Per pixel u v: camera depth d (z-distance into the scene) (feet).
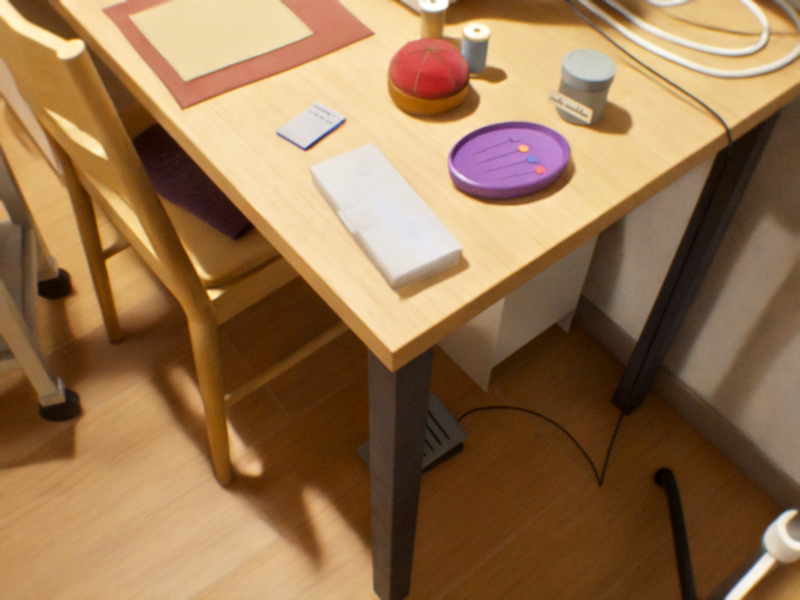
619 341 4.653
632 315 4.483
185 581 3.873
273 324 4.867
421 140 2.229
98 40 2.520
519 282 1.999
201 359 3.368
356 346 4.780
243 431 4.409
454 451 4.279
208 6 2.631
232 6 2.632
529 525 4.103
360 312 1.855
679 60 2.479
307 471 4.270
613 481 4.263
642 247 4.136
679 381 4.396
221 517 4.092
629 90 2.400
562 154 2.155
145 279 5.063
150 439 4.361
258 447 4.351
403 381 2.169
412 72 2.204
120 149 2.382
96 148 2.611
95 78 2.175
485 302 1.941
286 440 4.382
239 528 4.058
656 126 2.297
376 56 2.472
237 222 3.246
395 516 2.888
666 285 3.681
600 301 4.661
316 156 2.180
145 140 3.571
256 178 2.123
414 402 2.313
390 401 2.260
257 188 2.099
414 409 2.347
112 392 4.540
